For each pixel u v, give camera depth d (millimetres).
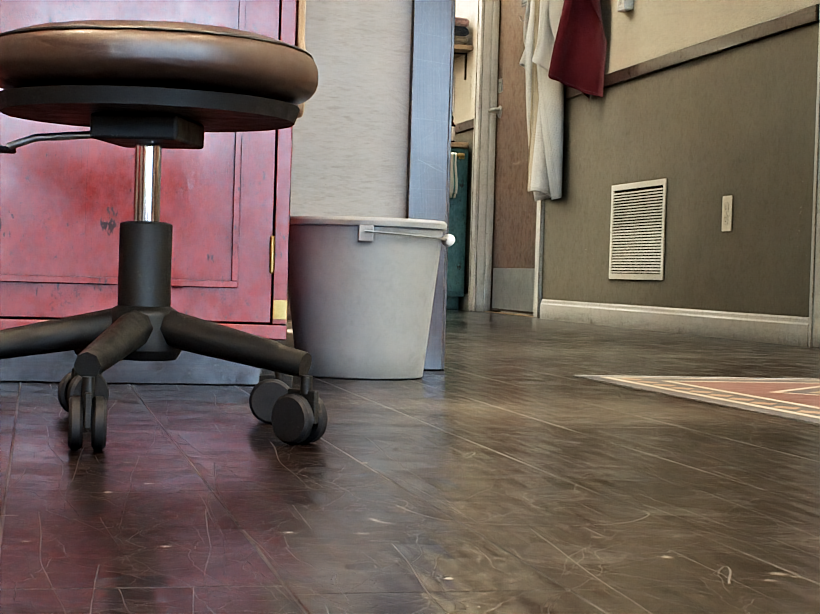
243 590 860
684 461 1549
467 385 2544
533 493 1285
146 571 905
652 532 1102
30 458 1415
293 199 2869
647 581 921
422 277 2635
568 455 1571
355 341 2598
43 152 2288
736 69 5169
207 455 1479
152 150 1662
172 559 945
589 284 6489
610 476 1412
